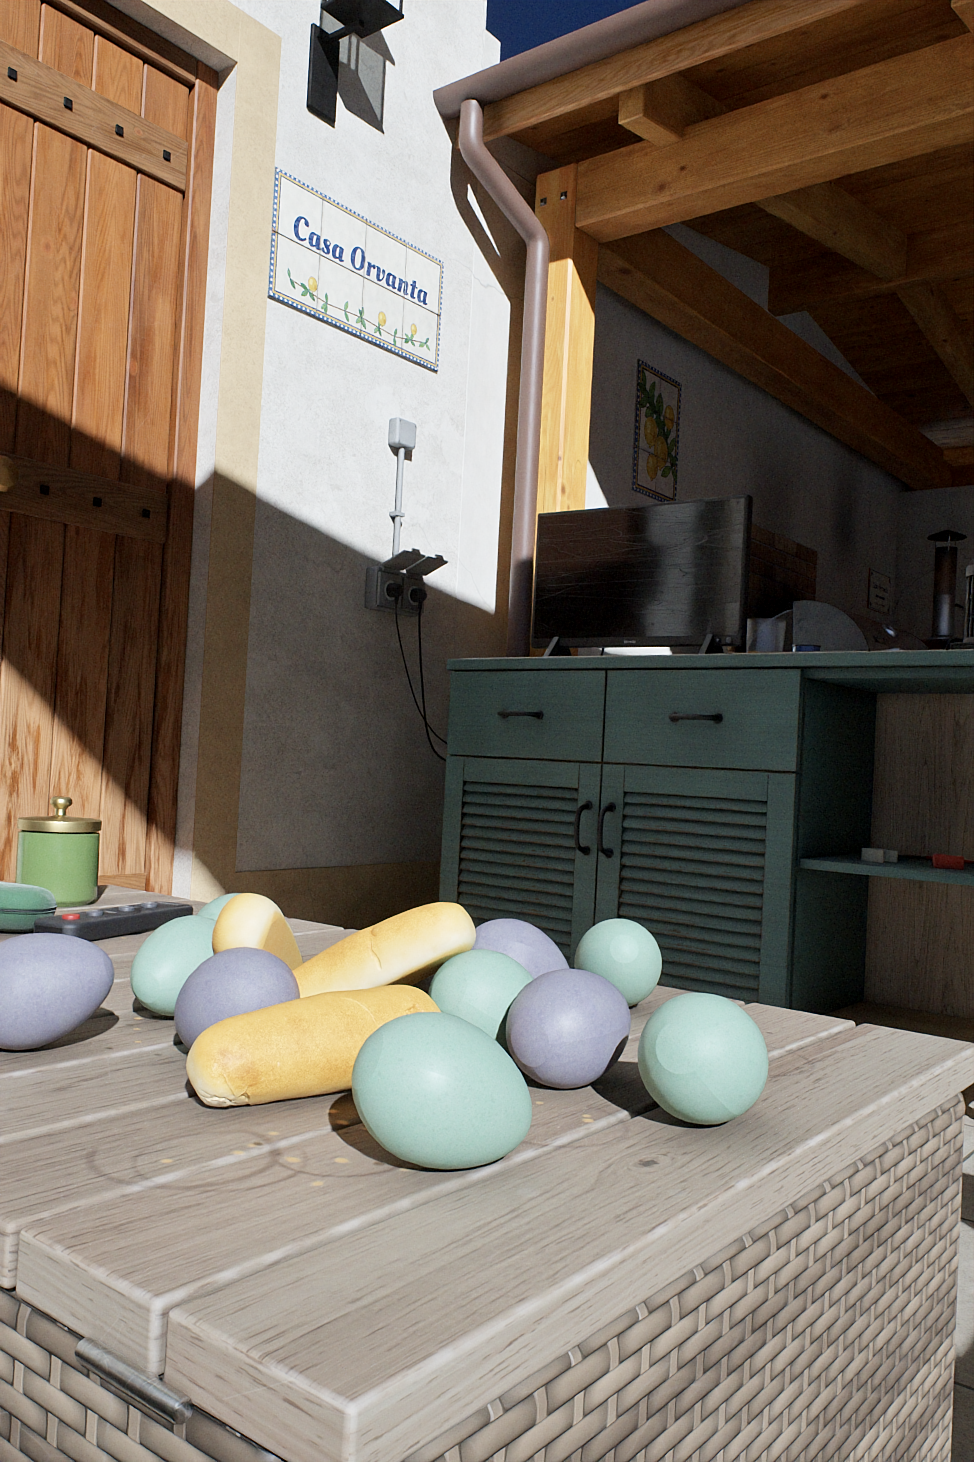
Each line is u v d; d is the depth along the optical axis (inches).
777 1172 19.57
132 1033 25.96
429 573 119.12
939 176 149.62
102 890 50.25
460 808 105.40
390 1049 17.64
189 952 26.83
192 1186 17.16
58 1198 16.50
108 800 96.36
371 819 117.01
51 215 90.94
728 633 100.99
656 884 93.00
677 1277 16.90
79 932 36.83
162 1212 16.16
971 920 92.65
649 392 156.98
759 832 87.60
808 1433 21.35
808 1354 21.26
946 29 111.40
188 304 100.60
